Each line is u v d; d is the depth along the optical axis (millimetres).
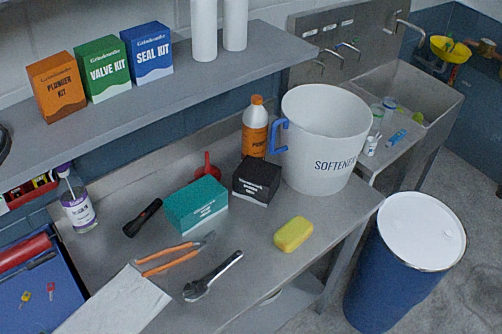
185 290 900
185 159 1272
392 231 1315
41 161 645
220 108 1312
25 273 909
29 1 689
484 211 2278
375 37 1653
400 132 1388
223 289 922
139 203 1122
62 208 1039
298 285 1685
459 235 1302
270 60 940
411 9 1825
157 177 1205
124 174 1139
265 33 1068
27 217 1007
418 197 1459
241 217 1097
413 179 2499
